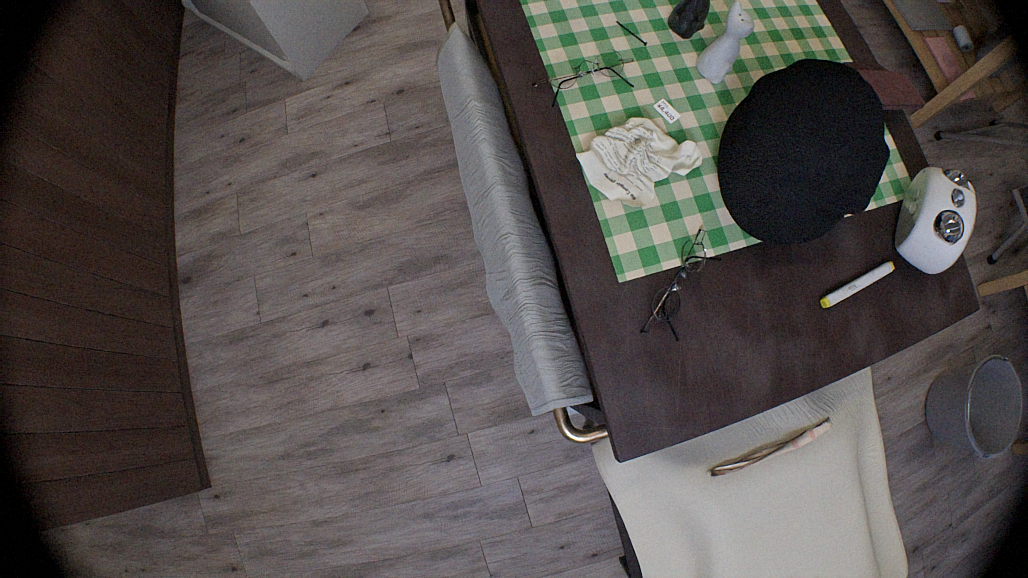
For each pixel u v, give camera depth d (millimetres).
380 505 1251
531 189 930
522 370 563
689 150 512
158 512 1231
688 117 543
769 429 659
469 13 995
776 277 505
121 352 1012
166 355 1204
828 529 589
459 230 1406
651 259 509
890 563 622
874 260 508
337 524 1238
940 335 1322
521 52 564
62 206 877
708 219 518
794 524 593
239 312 1364
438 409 1305
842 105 392
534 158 534
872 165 413
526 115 545
